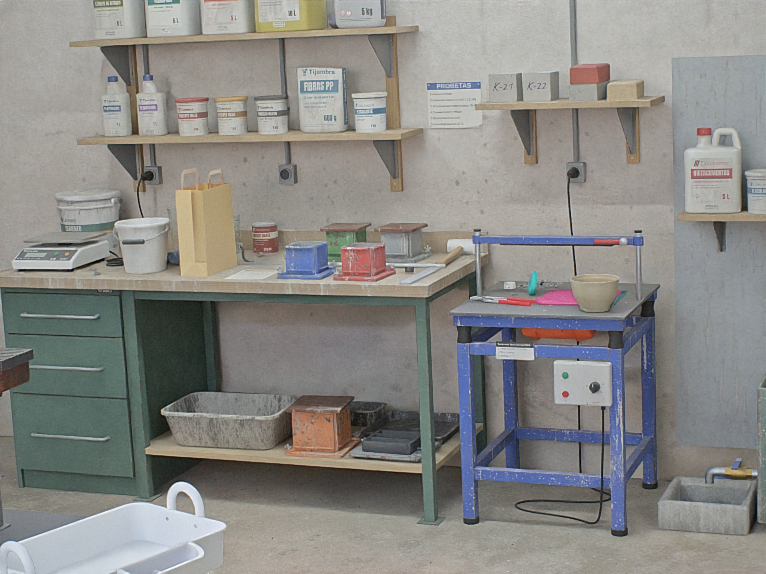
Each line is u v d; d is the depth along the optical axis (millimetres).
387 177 5840
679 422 5593
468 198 5737
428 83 5708
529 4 5521
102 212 6044
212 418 5579
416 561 4938
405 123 5774
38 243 6465
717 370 5507
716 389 5521
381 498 5600
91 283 5557
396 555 5001
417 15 5681
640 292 5189
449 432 5577
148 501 5685
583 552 4946
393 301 5209
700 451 5589
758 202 5185
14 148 6424
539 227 5658
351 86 5826
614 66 5450
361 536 5200
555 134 5573
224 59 5998
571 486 5634
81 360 5704
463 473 5244
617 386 4990
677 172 5432
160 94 5937
